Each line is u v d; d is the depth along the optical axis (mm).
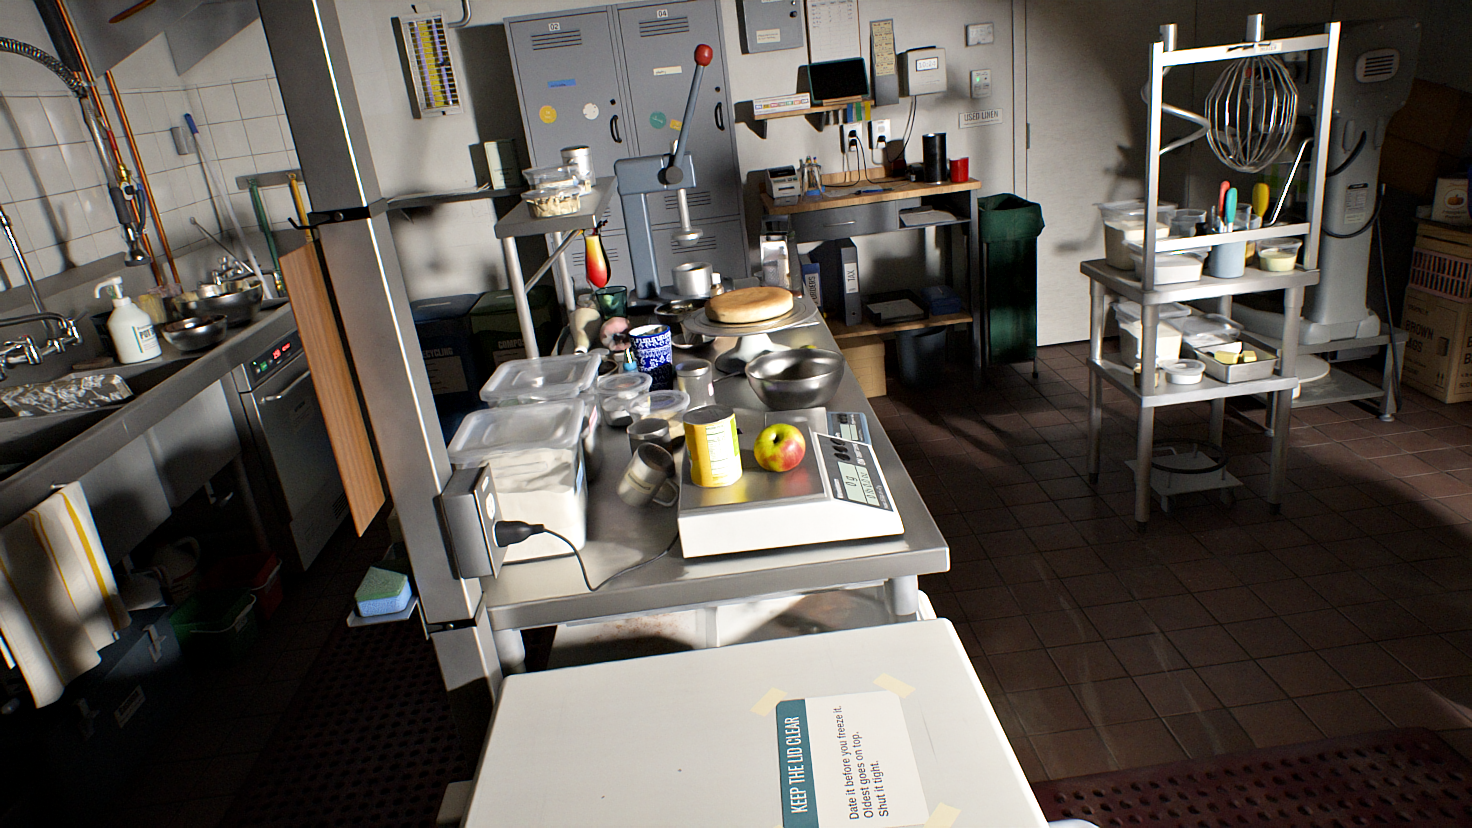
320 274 1029
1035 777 2079
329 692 2655
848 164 4374
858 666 1129
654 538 1396
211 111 4122
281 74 953
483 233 4382
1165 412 3836
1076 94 4328
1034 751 2155
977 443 3762
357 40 4060
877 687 1089
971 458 3640
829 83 4118
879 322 4225
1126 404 3961
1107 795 1989
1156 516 3071
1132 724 2196
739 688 1116
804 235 3987
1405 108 3736
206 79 4074
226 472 3156
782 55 4189
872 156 4368
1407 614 2450
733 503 1293
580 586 1291
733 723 1059
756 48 4102
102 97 3491
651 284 2713
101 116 3359
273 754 2425
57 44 3255
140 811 2297
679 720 1075
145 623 2595
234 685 2763
